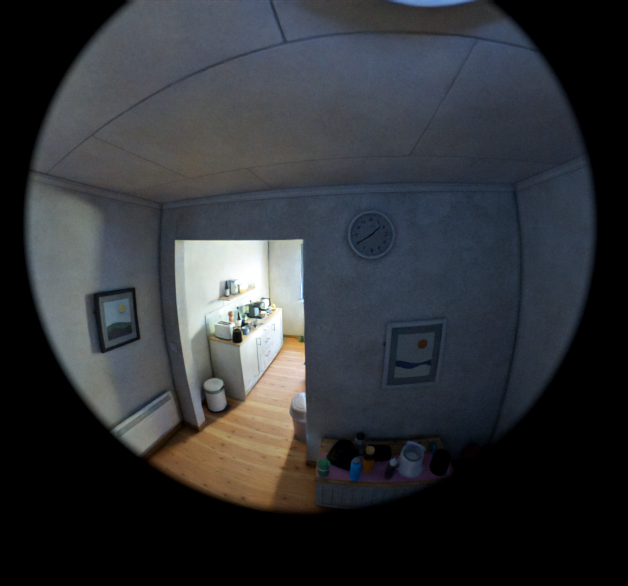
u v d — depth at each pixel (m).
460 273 1.093
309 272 1.294
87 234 0.909
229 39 0.278
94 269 0.941
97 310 0.899
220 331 2.115
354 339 1.187
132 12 0.168
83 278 0.851
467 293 1.065
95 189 0.954
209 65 0.333
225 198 1.460
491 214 1.078
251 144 0.725
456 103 0.432
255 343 2.422
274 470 1.017
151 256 1.482
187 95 0.412
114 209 1.130
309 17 0.247
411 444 0.834
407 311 1.141
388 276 1.193
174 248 1.546
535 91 0.294
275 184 1.254
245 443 1.283
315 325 1.248
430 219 1.173
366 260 1.231
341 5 0.222
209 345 2.114
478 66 0.291
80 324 0.769
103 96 0.321
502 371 0.913
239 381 1.970
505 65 0.262
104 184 0.940
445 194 1.165
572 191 0.577
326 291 1.260
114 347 0.957
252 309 2.950
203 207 1.517
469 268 1.082
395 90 0.427
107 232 1.068
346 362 1.177
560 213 0.666
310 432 1.146
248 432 1.432
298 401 1.527
